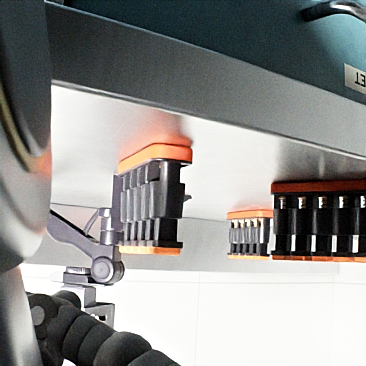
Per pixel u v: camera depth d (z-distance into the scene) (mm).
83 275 637
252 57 381
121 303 1058
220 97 331
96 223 1020
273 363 1287
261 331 1269
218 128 344
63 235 651
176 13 344
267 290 1286
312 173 496
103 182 643
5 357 105
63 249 978
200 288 1171
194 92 320
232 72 338
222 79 333
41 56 100
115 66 290
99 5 312
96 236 1018
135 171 454
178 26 344
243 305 1239
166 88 308
